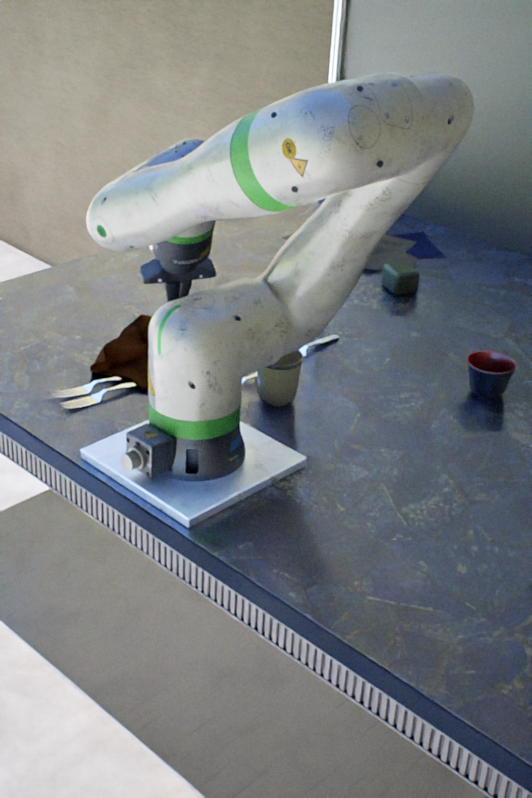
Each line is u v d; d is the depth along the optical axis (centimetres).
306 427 175.3
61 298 214.9
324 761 183.9
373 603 137.6
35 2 377.3
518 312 219.5
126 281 223.9
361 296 222.8
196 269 178.1
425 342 205.2
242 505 155.2
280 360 182.9
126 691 195.9
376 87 123.5
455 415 181.1
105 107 367.9
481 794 179.3
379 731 190.4
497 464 168.2
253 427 174.5
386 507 156.5
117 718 190.1
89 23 359.9
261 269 233.0
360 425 176.7
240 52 314.9
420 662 128.5
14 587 219.8
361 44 262.0
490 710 122.2
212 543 147.0
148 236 150.2
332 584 140.5
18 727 217.1
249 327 152.5
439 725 120.3
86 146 382.5
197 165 134.9
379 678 126.3
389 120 122.3
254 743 186.6
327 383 188.9
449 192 257.6
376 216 143.1
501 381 183.9
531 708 122.8
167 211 143.8
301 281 153.6
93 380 185.8
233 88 321.5
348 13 261.8
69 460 164.2
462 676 126.8
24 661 233.5
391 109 122.8
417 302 221.5
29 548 231.2
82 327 203.8
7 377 185.3
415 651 130.2
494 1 233.6
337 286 153.4
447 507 157.2
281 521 152.2
